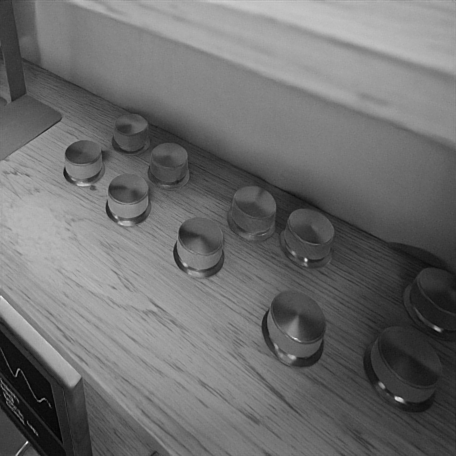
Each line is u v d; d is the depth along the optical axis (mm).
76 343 323
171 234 402
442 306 319
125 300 350
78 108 560
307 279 365
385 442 274
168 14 129
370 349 317
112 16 144
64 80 614
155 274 369
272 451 270
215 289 358
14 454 654
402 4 113
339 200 410
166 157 448
